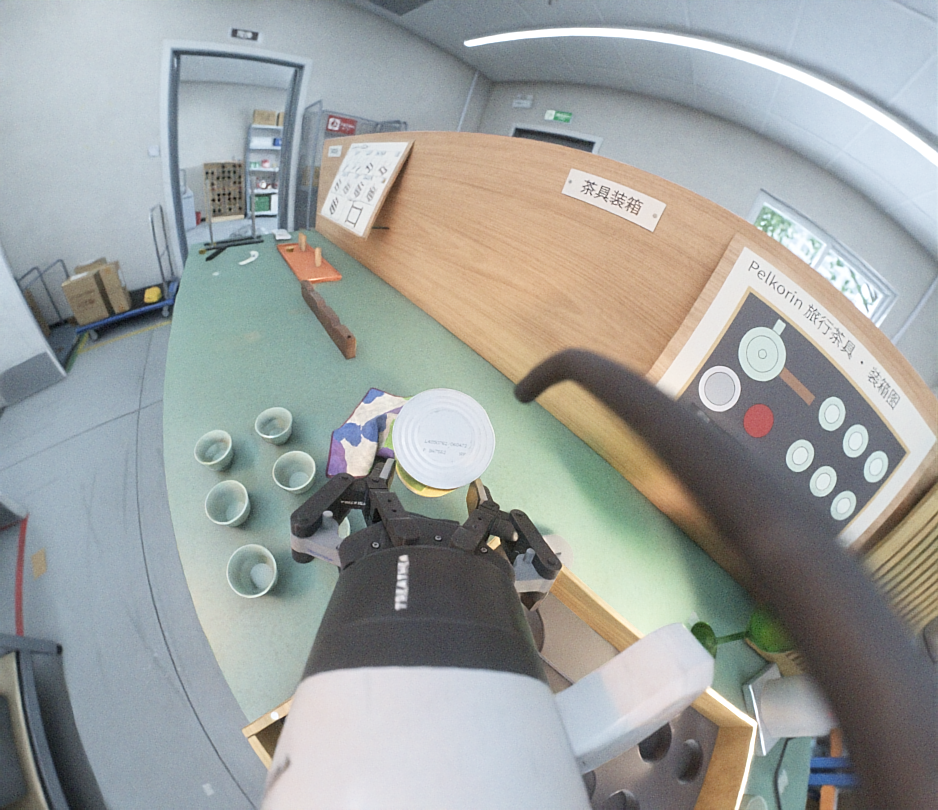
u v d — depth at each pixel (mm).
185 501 203
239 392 342
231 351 394
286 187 1799
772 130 802
